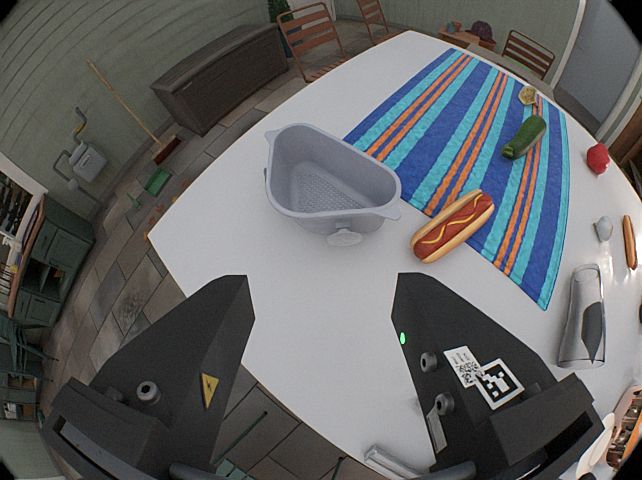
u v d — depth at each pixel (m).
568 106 1.367
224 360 0.067
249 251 0.317
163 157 1.771
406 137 0.346
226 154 0.398
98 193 1.703
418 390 0.064
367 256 0.289
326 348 0.256
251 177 0.365
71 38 0.561
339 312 0.269
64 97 0.876
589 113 1.112
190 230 0.347
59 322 1.393
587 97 0.993
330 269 0.290
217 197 0.362
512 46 0.842
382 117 0.371
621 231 0.196
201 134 1.792
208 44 1.593
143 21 1.015
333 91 0.425
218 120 1.843
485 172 0.302
